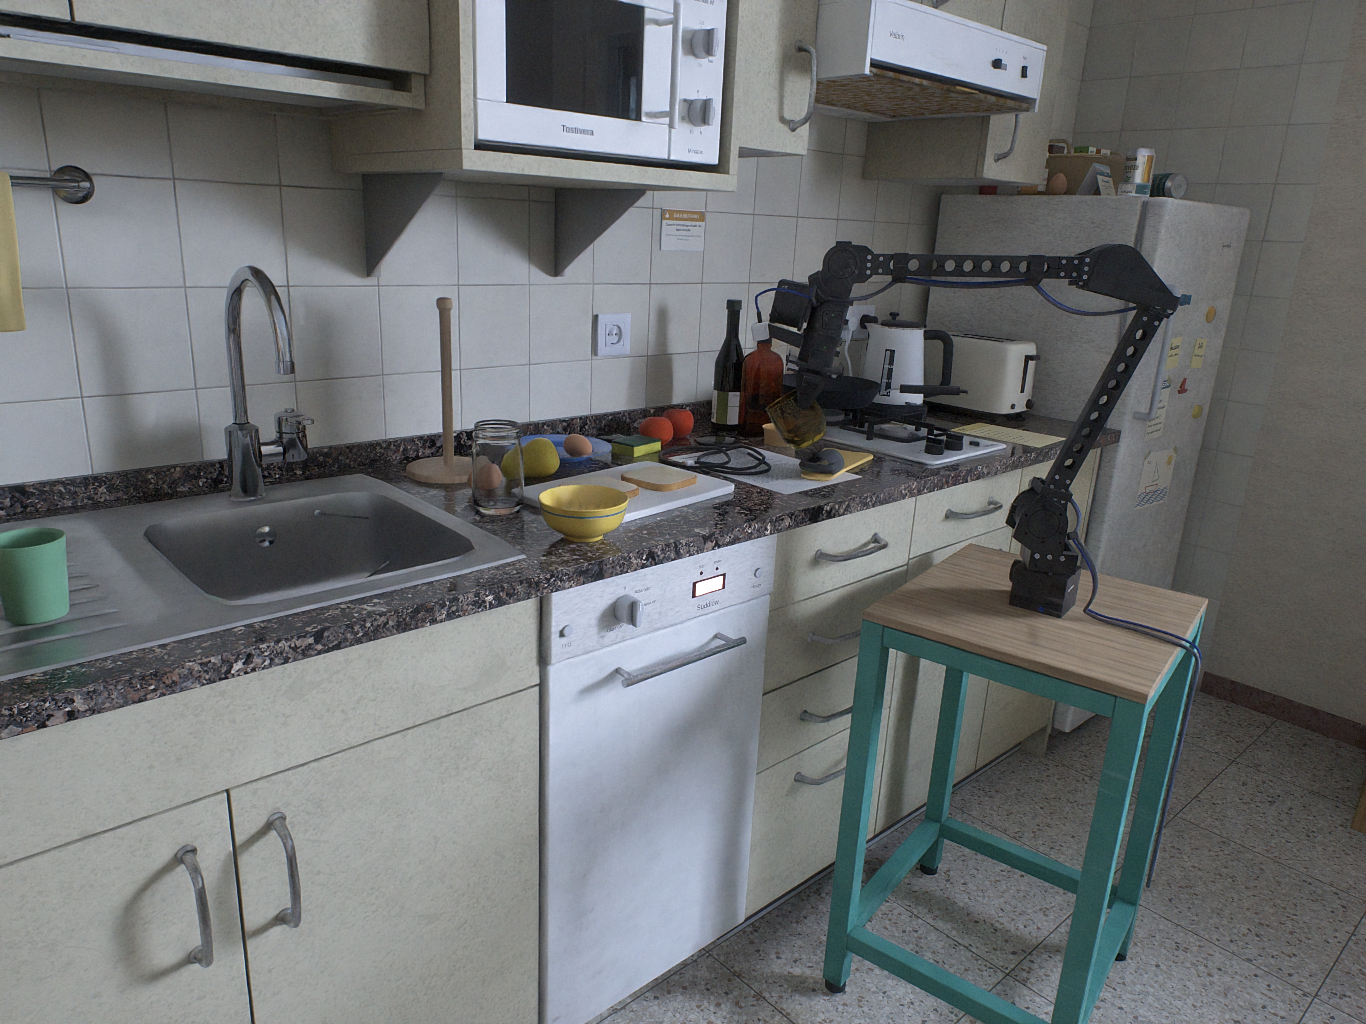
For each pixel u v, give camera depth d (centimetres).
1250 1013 171.0
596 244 185.2
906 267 143.9
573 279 183.6
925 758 206.9
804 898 195.1
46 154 123.4
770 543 149.7
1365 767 255.1
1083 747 258.7
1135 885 176.4
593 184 149.1
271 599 104.4
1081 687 132.0
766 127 162.8
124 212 130.8
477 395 175.6
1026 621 149.0
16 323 119.3
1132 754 129.4
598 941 146.1
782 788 171.8
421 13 118.5
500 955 133.8
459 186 163.0
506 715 123.6
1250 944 188.0
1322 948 187.8
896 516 174.9
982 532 198.8
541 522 136.3
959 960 180.3
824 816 184.1
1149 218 214.3
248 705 99.5
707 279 207.3
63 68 109.7
